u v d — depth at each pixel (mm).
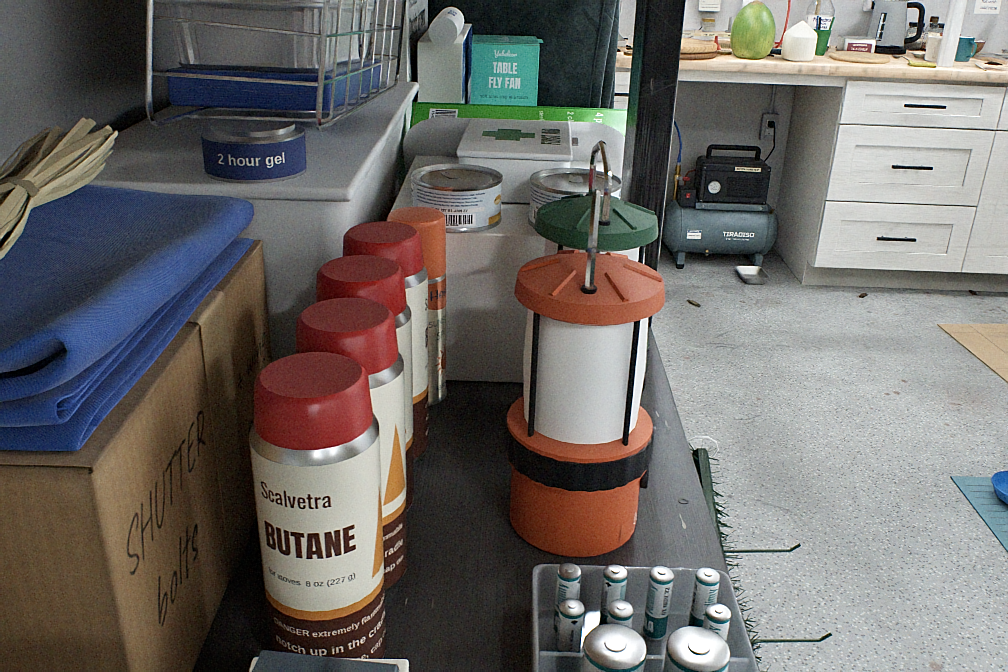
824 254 3682
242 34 798
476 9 1448
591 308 554
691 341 3278
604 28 1454
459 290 835
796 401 2886
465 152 877
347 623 499
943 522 2313
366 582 499
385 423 543
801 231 3868
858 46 3633
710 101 4044
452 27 1165
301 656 414
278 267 762
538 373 597
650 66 884
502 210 878
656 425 809
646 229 696
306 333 520
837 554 2182
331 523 468
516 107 1114
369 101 932
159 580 468
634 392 603
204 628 547
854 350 3251
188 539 513
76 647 426
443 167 868
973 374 3103
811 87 3795
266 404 450
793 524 2288
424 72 1230
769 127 4052
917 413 2837
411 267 672
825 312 3566
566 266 585
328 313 539
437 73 1231
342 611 494
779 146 4123
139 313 445
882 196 3578
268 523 476
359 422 463
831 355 3207
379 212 956
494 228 826
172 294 493
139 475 438
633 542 655
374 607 513
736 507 2348
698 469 837
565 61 1484
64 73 838
